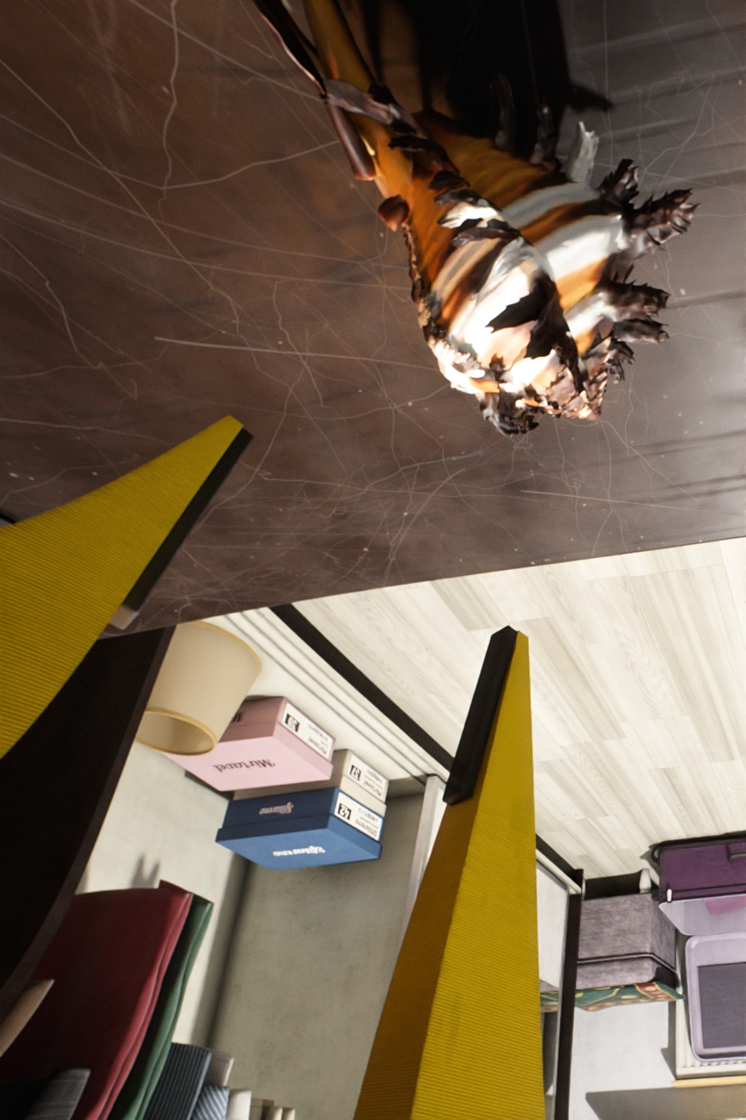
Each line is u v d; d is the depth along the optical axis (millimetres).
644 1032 3121
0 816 1013
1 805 1023
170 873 1776
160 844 1757
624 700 1897
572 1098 3039
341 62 137
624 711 1944
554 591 1526
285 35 131
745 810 2547
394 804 2074
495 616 1586
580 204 145
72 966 1223
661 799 2433
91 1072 1119
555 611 1580
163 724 1468
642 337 176
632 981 2774
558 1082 2585
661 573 1493
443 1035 88
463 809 106
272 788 1811
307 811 1753
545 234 139
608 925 2888
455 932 94
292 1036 1797
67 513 73
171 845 1791
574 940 2817
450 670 1748
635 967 2782
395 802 2077
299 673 1558
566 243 141
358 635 1618
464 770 107
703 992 2980
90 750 1050
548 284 137
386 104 131
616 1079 3050
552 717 1952
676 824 2622
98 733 1064
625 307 154
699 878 2637
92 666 1135
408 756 1890
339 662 1655
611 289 154
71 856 963
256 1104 1414
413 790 2057
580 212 144
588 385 159
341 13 140
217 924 1907
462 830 104
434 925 96
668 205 151
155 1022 1200
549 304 135
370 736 1795
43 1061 1154
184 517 84
